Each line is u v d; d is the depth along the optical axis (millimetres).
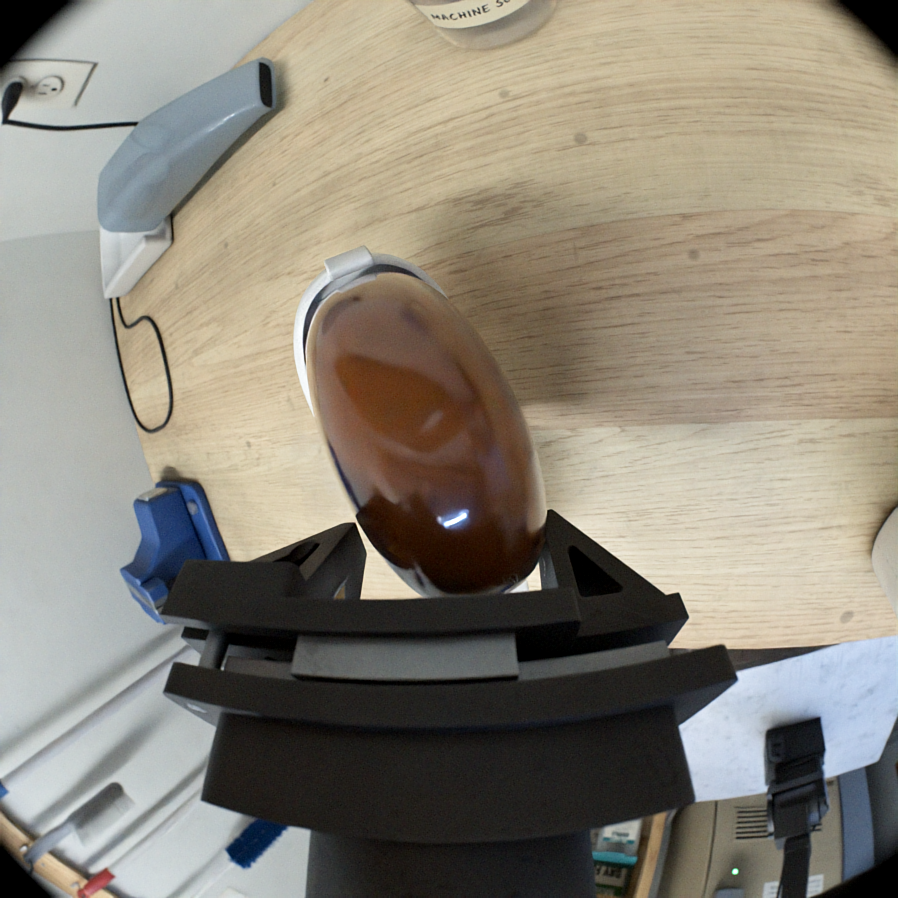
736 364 164
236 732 51
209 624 66
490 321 216
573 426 215
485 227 198
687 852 641
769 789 299
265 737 51
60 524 394
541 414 221
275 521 379
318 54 191
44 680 315
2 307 288
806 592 174
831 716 333
